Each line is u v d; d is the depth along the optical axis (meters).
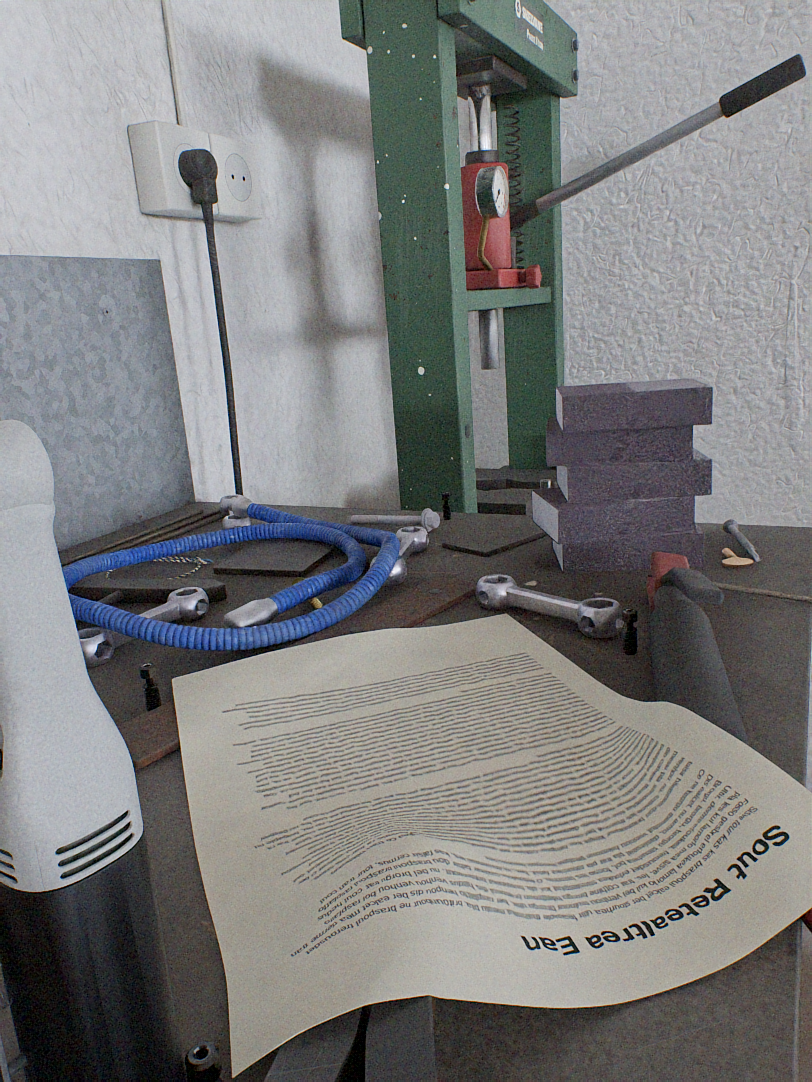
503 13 0.883
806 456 1.217
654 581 0.509
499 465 1.422
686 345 1.245
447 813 0.330
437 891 0.261
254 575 0.664
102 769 0.175
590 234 1.260
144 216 0.900
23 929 0.172
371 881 0.265
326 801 0.348
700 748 0.321
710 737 0.320
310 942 0.249
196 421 0.990
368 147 1.324
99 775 0.174
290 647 0.500
